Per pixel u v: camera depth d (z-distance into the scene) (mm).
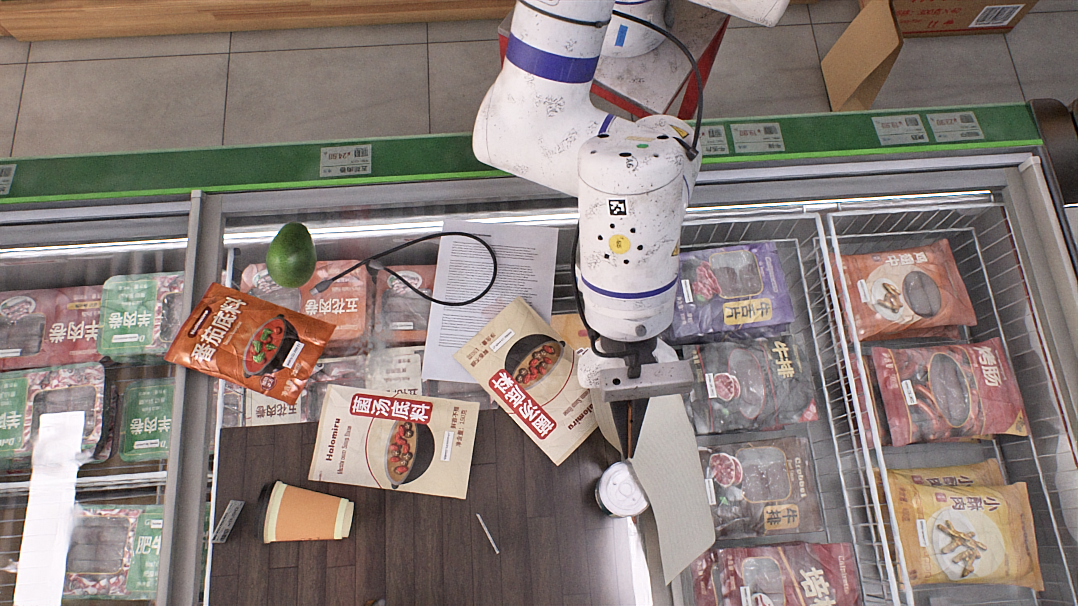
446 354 1031
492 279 1061
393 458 969
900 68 2184
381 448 974
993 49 2212
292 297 1200
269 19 2146
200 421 995
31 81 2118
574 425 988
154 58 2150
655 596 935
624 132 688
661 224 659
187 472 974
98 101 2101
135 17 2098
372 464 966
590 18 699
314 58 2159
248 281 1206
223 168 1120
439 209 1148
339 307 1196
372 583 935
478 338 1031
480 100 2124
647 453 907
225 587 930
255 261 1271
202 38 2174
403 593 932
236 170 1118
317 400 1242
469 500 969
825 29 2224
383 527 956
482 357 1013
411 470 965
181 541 946
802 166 1153
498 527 959
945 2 2072
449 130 2092
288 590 930
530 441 995
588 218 673
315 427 995
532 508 967
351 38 2184
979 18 2152
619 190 637
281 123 2089
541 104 744
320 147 1139
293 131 2082
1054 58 2205
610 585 939
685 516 914
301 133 2080
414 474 963
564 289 1540
